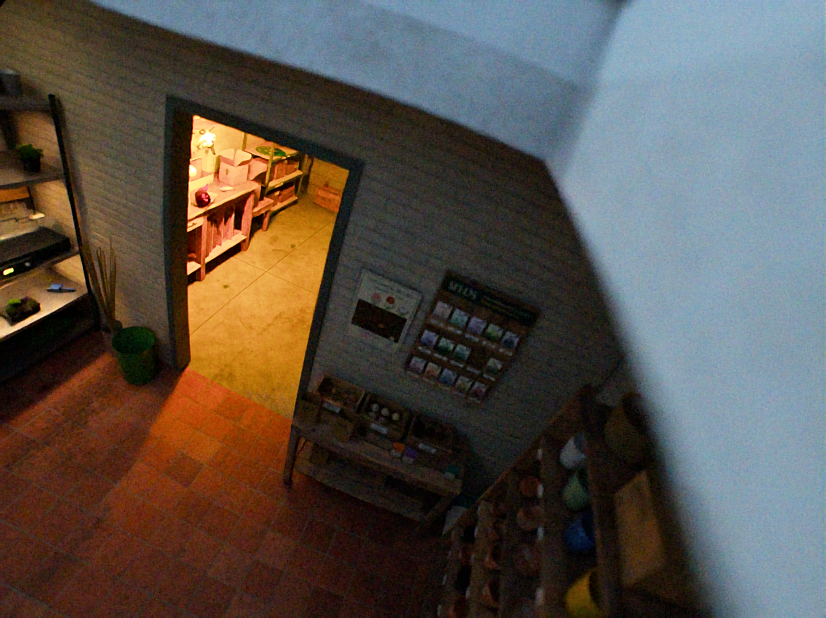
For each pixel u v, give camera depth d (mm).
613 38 618
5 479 1790
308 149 1704
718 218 186
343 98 1562
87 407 2287
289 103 1613
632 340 233
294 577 2020
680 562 773
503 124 838
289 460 2315
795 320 120
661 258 234
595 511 1025
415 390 2366
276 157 4693
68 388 2324
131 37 1558
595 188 427
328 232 5591
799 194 136
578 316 1873
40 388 2240
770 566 96
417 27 759
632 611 795
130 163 1941
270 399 3002
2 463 1839
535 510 1590
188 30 839
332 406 2227
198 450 2417
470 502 2707
